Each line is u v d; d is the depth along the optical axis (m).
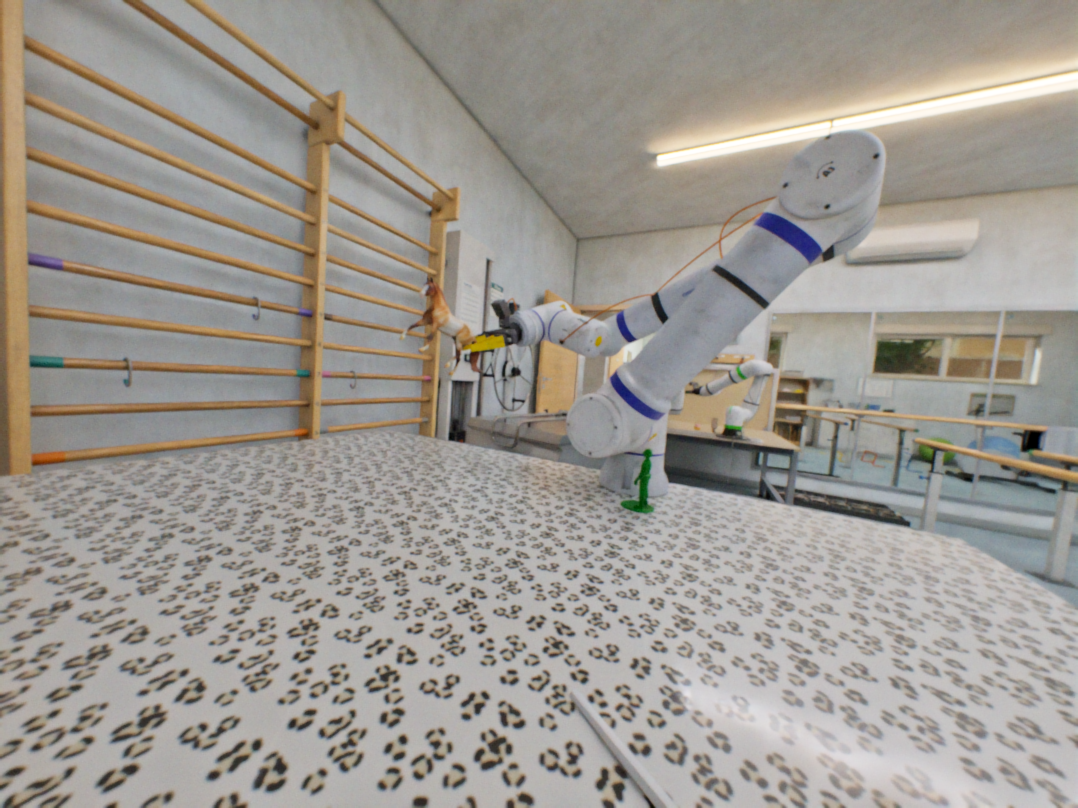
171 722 0.285
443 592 0.478
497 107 2.665
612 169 3.327
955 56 2.017
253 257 1.570
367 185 2.031
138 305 1.271
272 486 0.823
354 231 1.987
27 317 0.975
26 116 1.034
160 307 1.322
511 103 2.616
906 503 3.559
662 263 4.527
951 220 3.261
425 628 0.409
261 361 1.637
